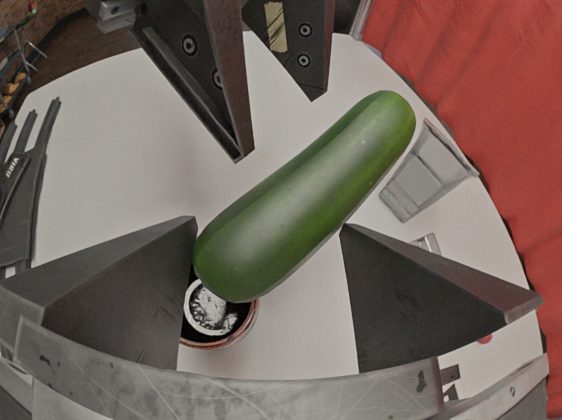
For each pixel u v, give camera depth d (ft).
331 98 1.330
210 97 0.265
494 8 0.723
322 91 0.419
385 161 0.391
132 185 0.880
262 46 1.532
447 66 1.284
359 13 1.687
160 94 1.150
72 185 0.823
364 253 0.308
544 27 0.442
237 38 0.197
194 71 0.249
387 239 0.284
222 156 1.012
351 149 0.376
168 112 1.092
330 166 0.372
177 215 0.858
